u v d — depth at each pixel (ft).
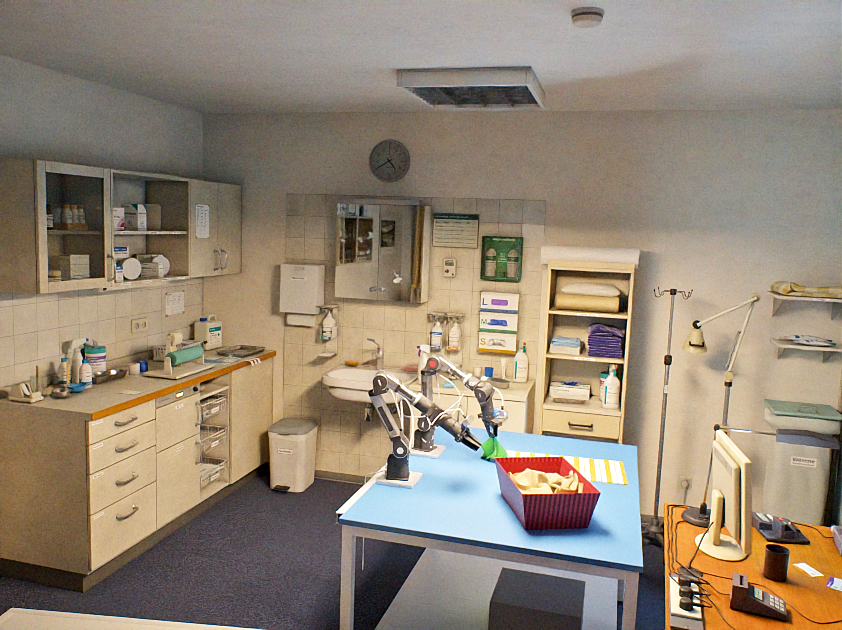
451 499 8.787
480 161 14.859
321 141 15.763
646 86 11.652
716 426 8.697
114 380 12.985
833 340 13.414
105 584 11.499
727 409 13.044
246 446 15.660
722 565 7.705
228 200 15.843
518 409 13.555
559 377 14.815
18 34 9.766
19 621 6.035
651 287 14.199
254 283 16.572
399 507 8.478
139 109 14.327
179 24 8.953
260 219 16.361
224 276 16.766
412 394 9.174
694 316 14.037
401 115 15.212
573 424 13.490
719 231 13.753
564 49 9.477
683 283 14.028
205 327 16.154
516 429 13.606
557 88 12.087
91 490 10.988
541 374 14.977
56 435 11.018
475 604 9.875
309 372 16.395
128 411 11.713
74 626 5.992
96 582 11.496
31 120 11.745
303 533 13.651
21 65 11.478
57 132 12.299
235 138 16.319
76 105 12.682
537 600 8.974
